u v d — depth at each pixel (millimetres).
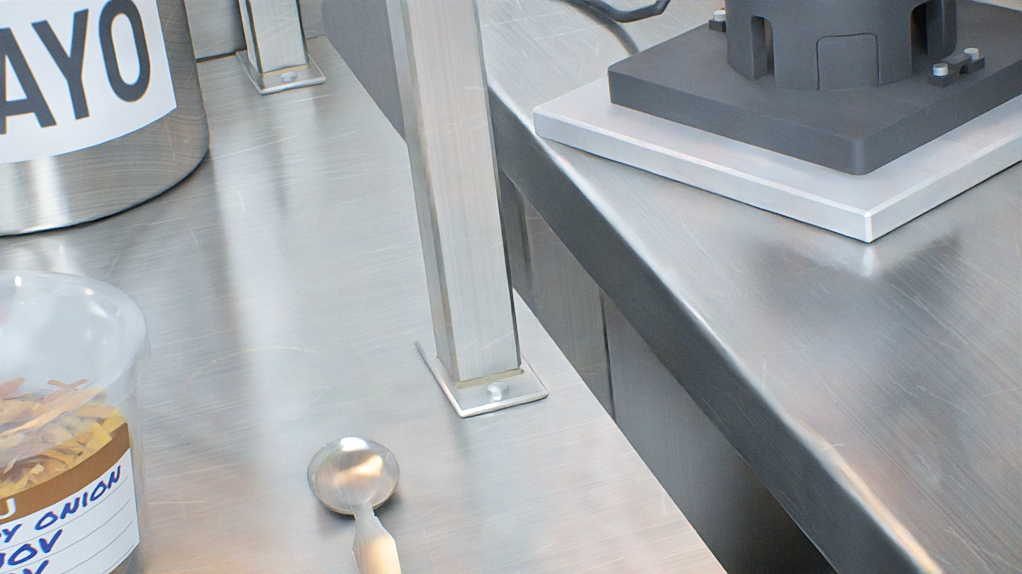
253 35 1074
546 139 983
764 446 776
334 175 974
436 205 756
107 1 927
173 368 830
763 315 814
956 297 810
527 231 1157
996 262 831
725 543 1357
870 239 854
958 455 716
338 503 728
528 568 686
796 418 748
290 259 903
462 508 721
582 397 776
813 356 783
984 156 887
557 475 732
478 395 779
